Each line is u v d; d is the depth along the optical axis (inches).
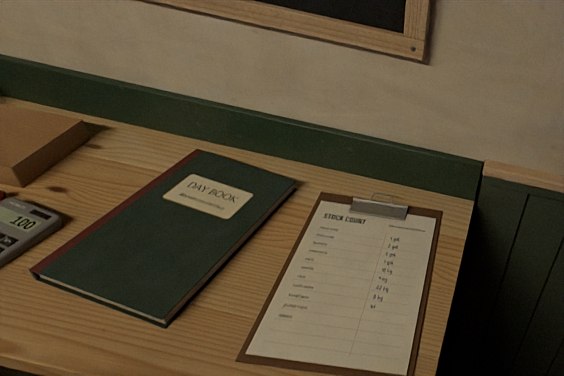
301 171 34.66
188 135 35.25
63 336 22.55
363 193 33.92
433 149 33.68
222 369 22.59
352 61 30.39
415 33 27.66
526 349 46.02
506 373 49.15
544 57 28.40
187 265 25.79
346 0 27.47
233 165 32.69
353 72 30.86
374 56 29.95
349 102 32.30
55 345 22.16
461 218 33.60
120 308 24.02
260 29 29.95
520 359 47.20
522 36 27.81
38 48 33.27
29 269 24.05
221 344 23.53
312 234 29.86
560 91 29.58
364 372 23.52
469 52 28.88
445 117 31.93
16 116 32.88
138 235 26.79
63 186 29.76
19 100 35.58
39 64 33.66
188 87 33.46
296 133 33.69
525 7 26.78
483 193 34.92
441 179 34.34
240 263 27.48
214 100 33.82
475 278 40.80
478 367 49.22
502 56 28.74
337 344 24.36
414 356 24.64
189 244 26.90
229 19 29.84
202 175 31.42
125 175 31.39
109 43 32.18
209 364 22.67
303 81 31.81
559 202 34.42
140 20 30.78
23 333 22.34
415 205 33.86
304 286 26.76
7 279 24.31
